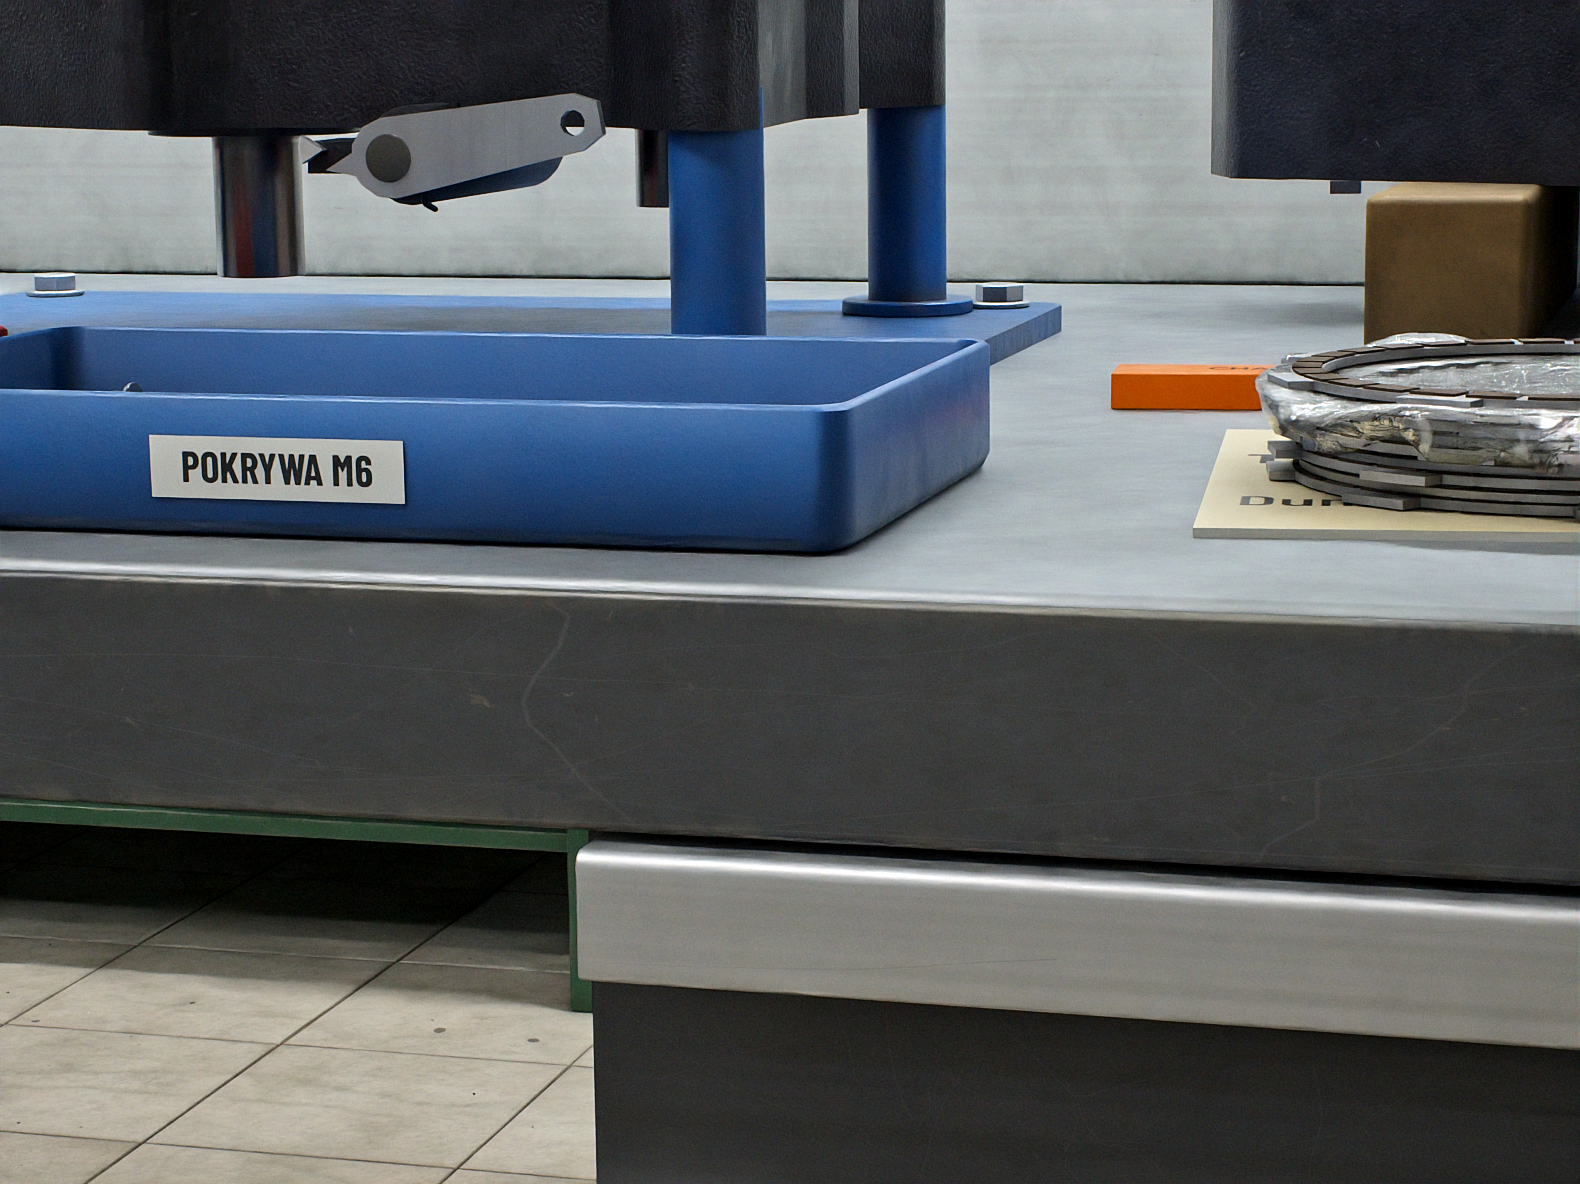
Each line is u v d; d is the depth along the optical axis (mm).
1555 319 1060
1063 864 594
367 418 645
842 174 1235
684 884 602
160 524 662
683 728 605
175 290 1243
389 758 621
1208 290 1184
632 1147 652
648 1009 646
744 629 598
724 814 605
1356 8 1023
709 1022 643
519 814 616
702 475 629
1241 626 573
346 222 1292
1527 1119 603
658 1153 650
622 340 762
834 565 617
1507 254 948
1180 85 1196
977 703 589
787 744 600
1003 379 916
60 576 634
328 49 883
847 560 623
